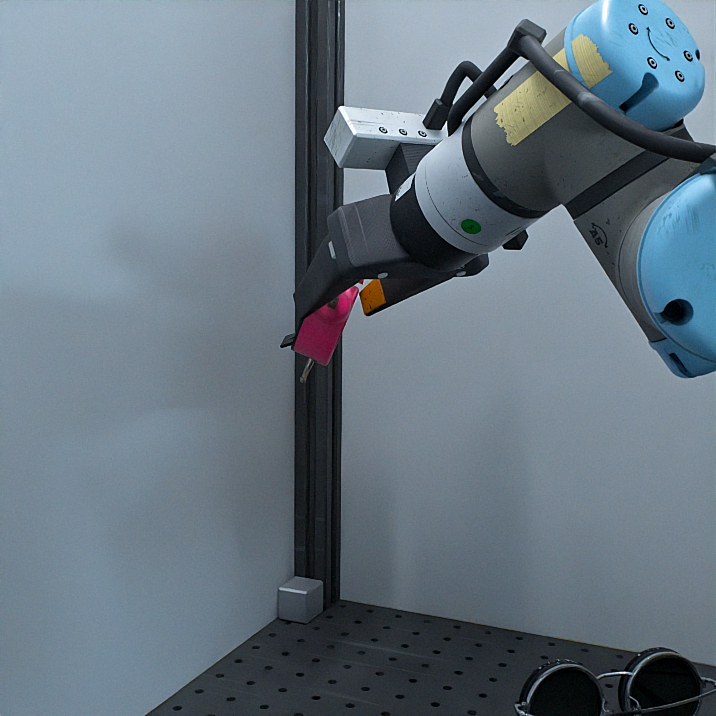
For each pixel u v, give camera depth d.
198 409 0.609
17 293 0.454
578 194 0.397
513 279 0.683
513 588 0.708
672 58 0.375
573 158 0.391
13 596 0.464
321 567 0.741
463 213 0.448
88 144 0.496
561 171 0.398
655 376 0.648
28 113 0.454
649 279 0.275
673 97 0.366
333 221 0.498
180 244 0.580
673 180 0.380
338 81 0.712
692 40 0.389
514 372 0.690
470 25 0.676
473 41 0.676
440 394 0.716
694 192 0.267
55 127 0.472
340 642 0.686
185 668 0.613
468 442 0.710
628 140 0.347
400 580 0.747
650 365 0.649
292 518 0.745
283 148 0.696
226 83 0.618
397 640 0.691
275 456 0.712
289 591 0.721
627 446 0.661
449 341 0.708
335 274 0.513
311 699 0.598
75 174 0.488
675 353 0.399
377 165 0.513
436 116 0.513
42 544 0.481
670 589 0.659
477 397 0.704
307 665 0.647
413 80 0.698
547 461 0.686
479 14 0.672
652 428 0.653
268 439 0.701
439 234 0.466
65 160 0.480
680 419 0.644
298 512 0.744
